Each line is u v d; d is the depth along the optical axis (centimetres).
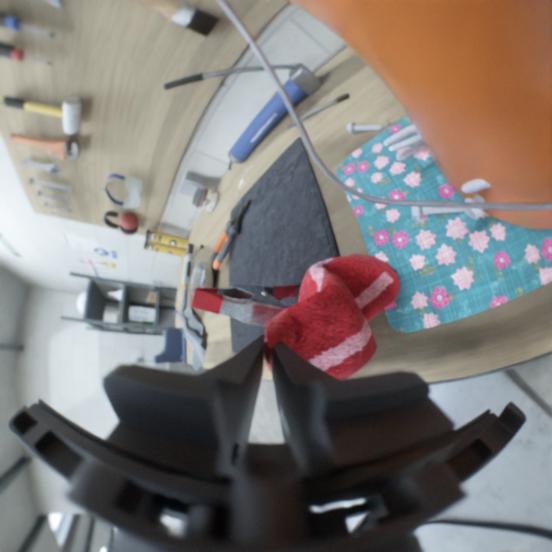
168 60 23.5
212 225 63.8
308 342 11.2
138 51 18.0
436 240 13.4
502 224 8.6
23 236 54.8
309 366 6.6
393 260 16.6
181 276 95.6
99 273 126.4
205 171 64.1
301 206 28.0
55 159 32.2
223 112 43.6
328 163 25.3
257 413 164.9
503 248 8.5
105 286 156.4
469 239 11.0
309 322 11.1
